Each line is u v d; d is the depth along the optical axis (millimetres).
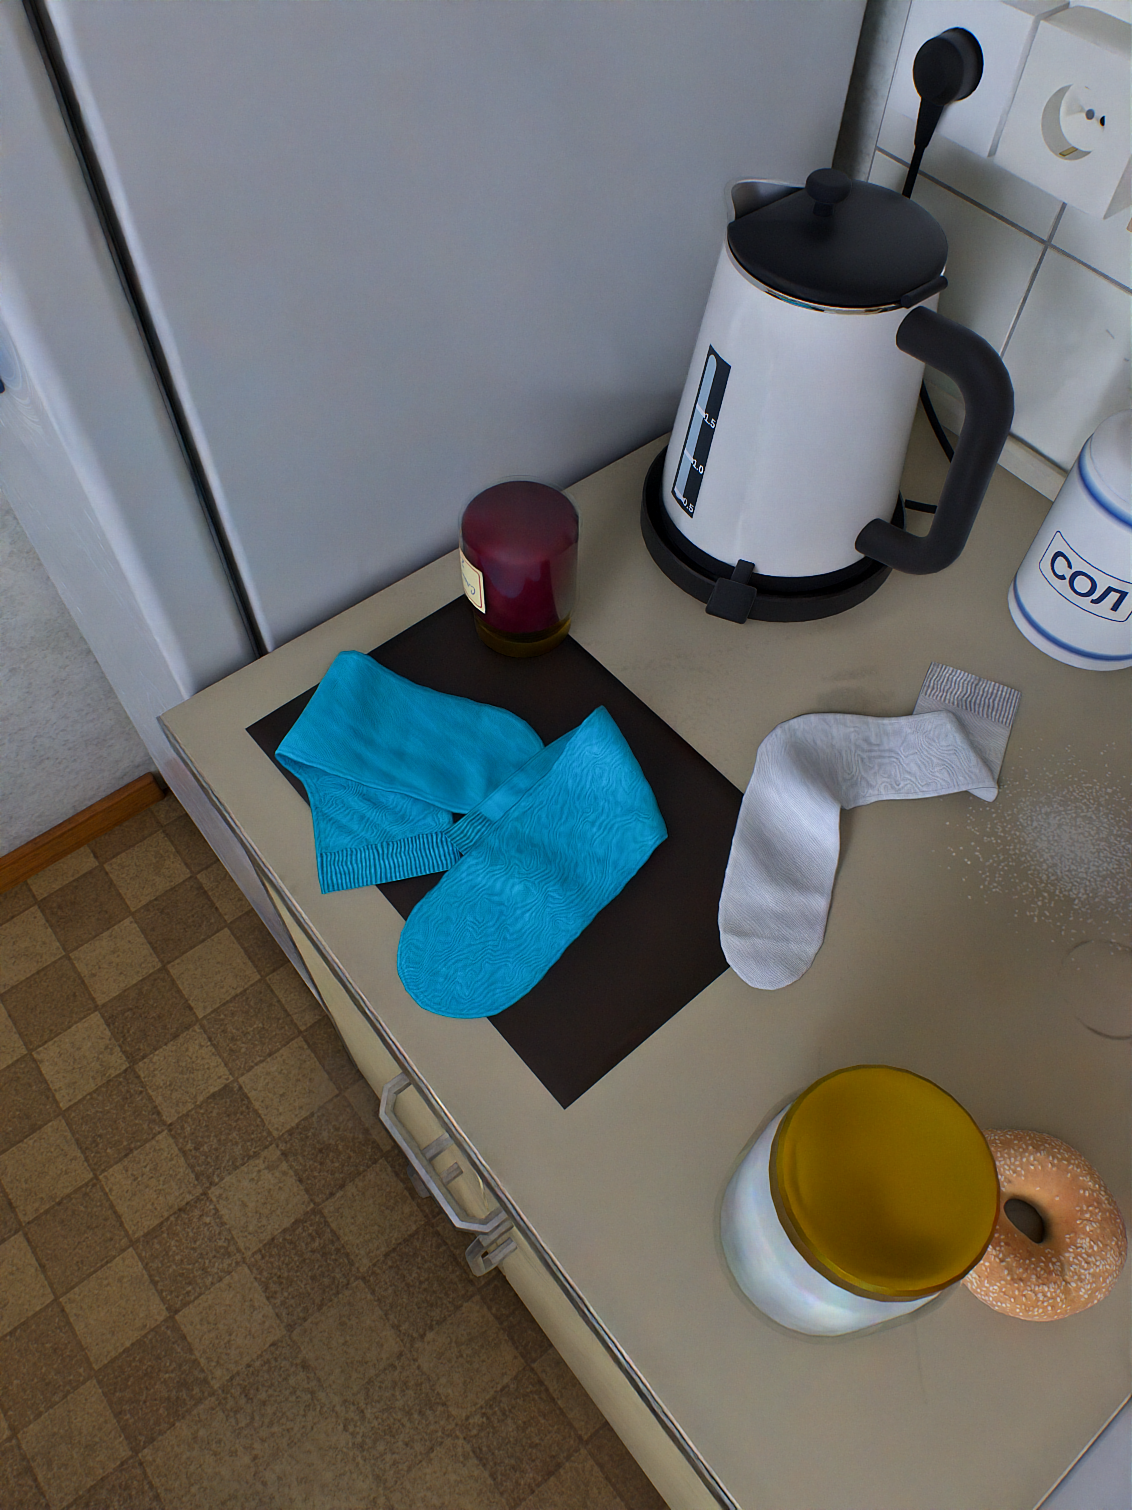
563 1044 546
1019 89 604
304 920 583
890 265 542
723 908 586
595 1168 514
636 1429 827
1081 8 581
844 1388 463
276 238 501
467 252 579
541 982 564
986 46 605
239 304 513
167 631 630
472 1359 1217
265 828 613
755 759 642
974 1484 444
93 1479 1147
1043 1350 472
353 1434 1175
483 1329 1234
